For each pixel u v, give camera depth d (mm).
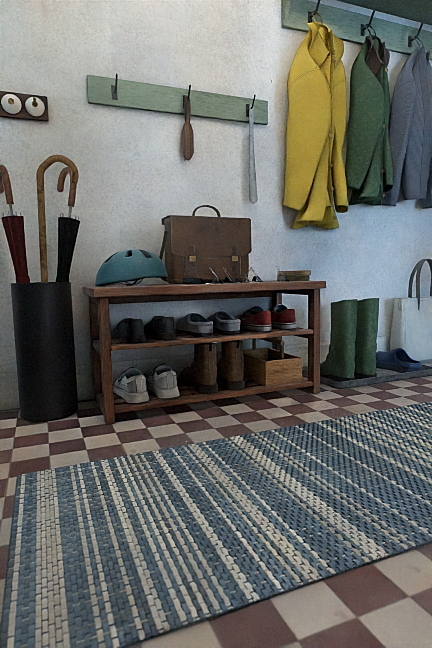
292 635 596
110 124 1700
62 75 1619
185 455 1181
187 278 1665
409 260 2351
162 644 586
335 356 1888
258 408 1592
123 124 1719
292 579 701
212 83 1840
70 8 1608
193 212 1756
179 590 680
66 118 1638
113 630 604
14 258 1512
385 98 2084
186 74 1795
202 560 747
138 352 1830
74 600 662
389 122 2151
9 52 1547
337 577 707
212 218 1731
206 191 1876
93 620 624
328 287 2166
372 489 979
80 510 921
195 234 1703
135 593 674
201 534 825
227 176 1906
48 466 1144
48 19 1584
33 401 1487
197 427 1410
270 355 1979
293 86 1867
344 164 2132
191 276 1715
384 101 1973
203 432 1364
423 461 1117
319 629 605
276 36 1931
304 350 2131
